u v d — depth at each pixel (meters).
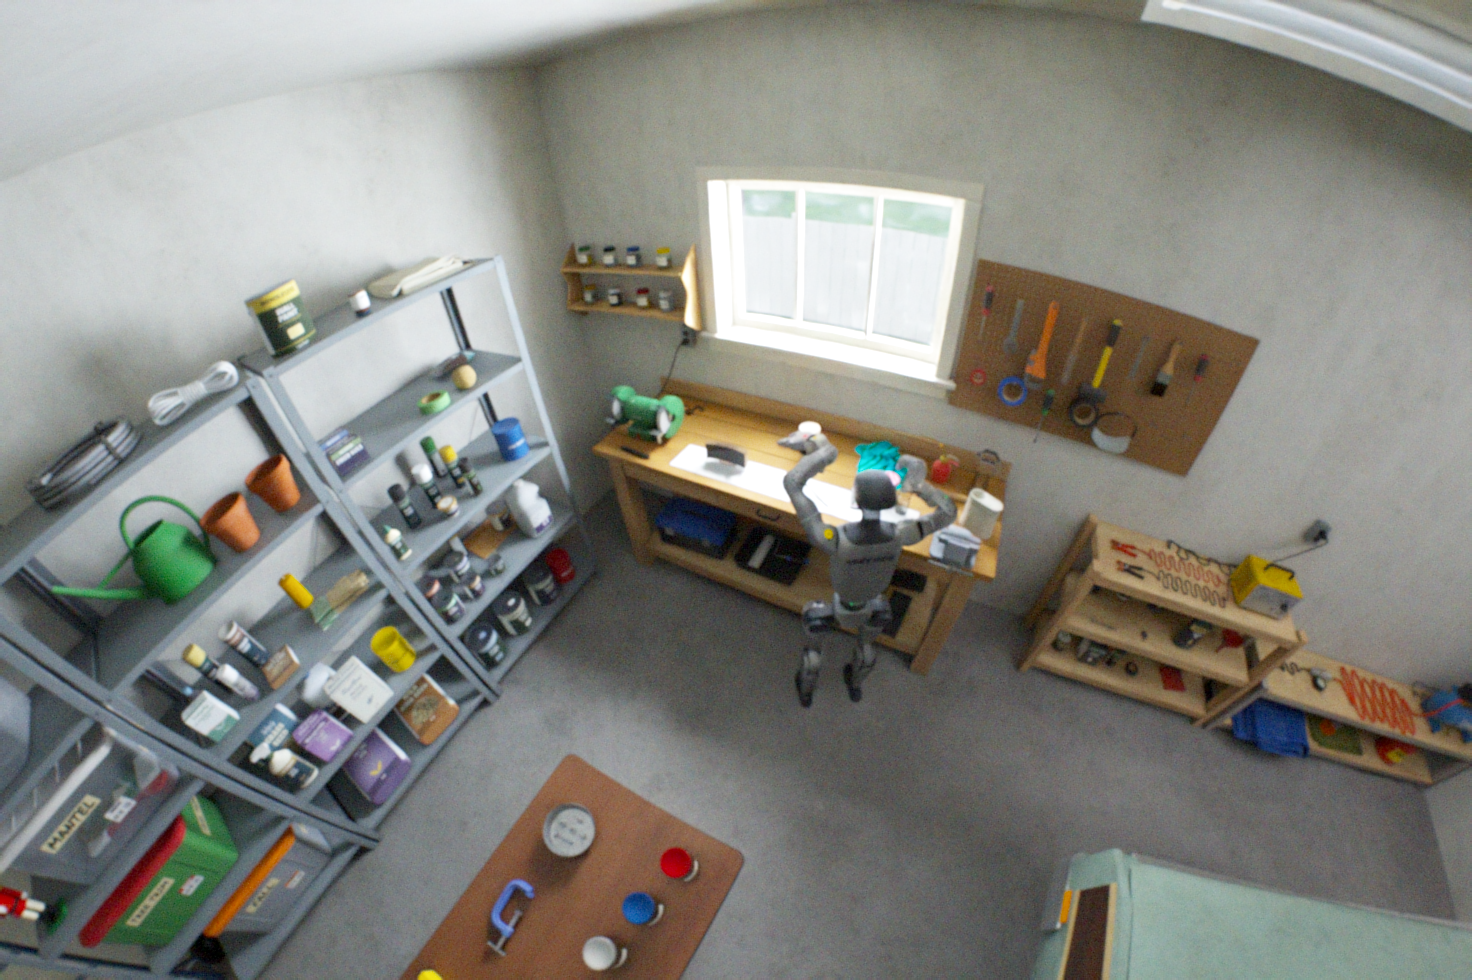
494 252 1.899
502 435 1.879
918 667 2.142
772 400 2.281
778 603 2.386
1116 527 1.757
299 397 1.330
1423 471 0.853
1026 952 1.211
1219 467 1.381
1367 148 0.565
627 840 1.084
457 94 1.401
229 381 0.880
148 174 0.646
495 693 2.155
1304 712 1.443
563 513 2.338
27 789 0.401
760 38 1.260
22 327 0.479
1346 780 1.281
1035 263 1.365
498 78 1.513
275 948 1.035
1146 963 0.646
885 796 1.759
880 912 1.412
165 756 0.758
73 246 0.539
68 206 0.492
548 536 2.220
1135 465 1.584
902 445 2.080
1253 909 0.654
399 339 1.639
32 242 0.441
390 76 1.144
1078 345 1.401
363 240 1.350
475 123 1.533
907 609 2.169
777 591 2.362
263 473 1.119
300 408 1.345
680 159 1.704
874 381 1.966
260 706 1.067
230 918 0.900
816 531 1.360
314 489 1.135
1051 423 1.664
